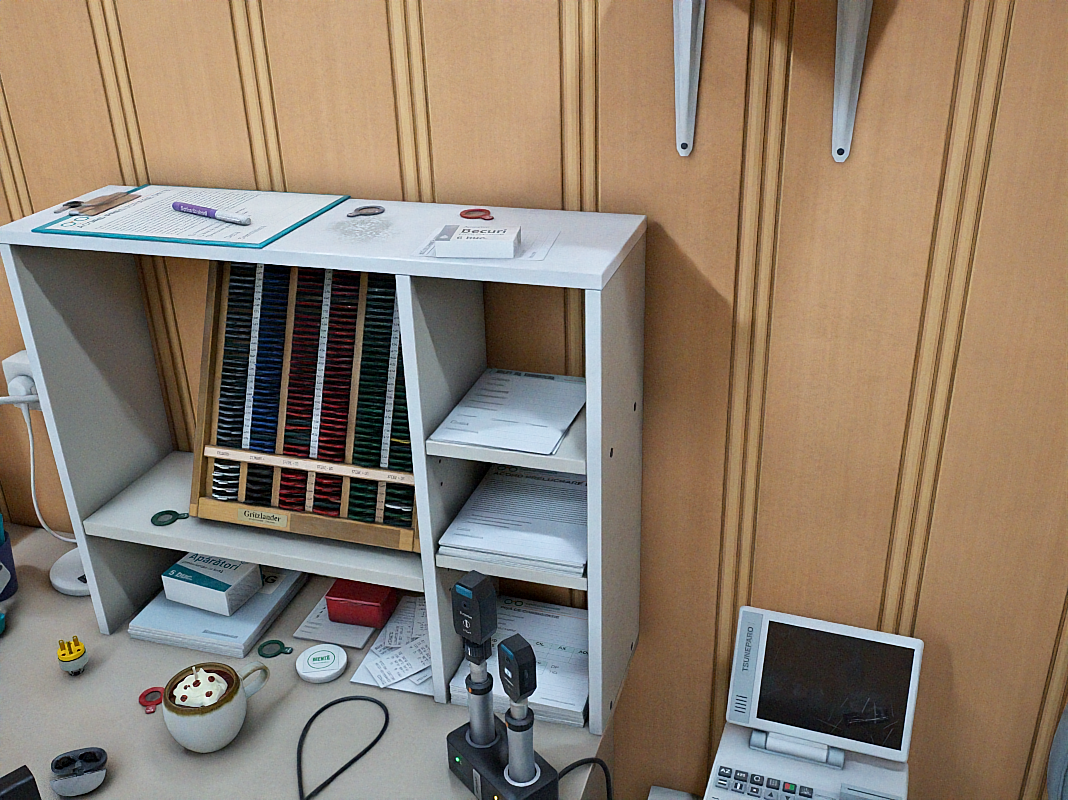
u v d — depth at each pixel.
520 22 1.212
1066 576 1.296
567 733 1.343
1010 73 1.080
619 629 1.372
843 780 1.331
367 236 1.209
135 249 1.233
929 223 1.168
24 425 1.750
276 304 1.410
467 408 1.293
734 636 1.491
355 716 1.384
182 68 1.373
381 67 1.288
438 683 1.386
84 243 1.253
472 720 1.250
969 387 1.233
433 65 1.266
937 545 1.332
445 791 1.263
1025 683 1.378
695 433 1.370
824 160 1.174
